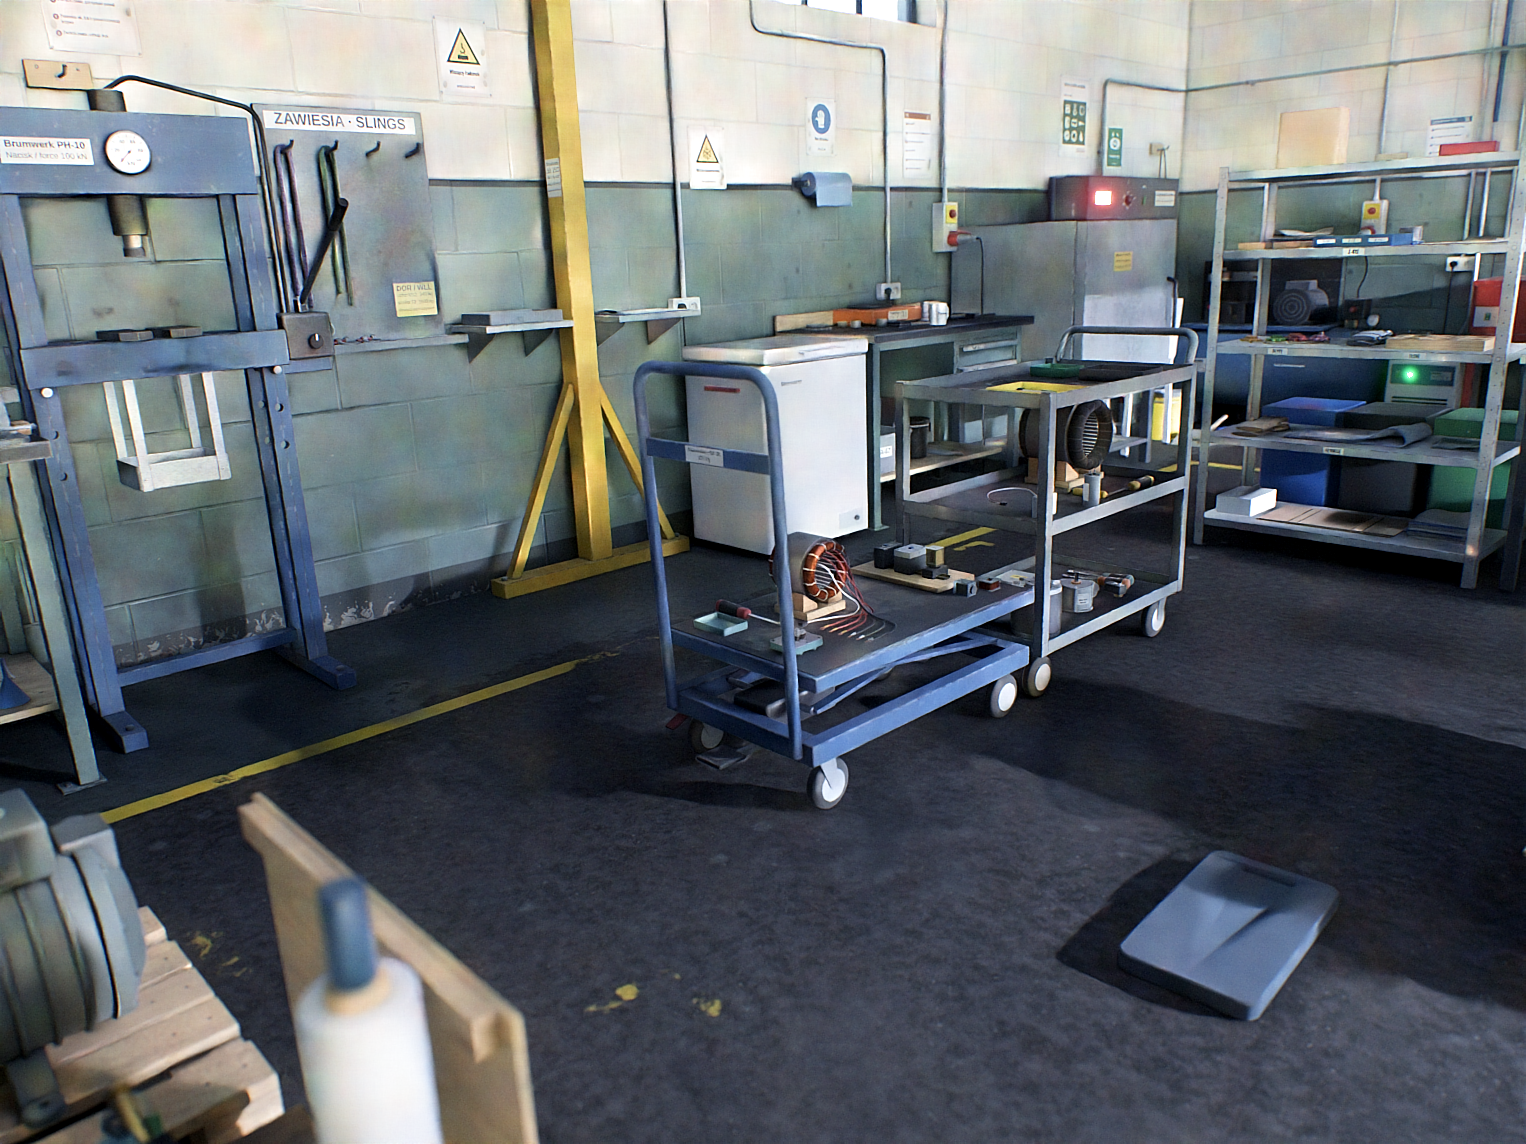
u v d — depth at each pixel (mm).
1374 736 2723
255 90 3379
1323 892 2028
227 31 3297
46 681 2888
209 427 3455
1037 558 2880
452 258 3916
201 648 3553
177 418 3387
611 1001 1863
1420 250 3681
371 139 3630
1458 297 6369
